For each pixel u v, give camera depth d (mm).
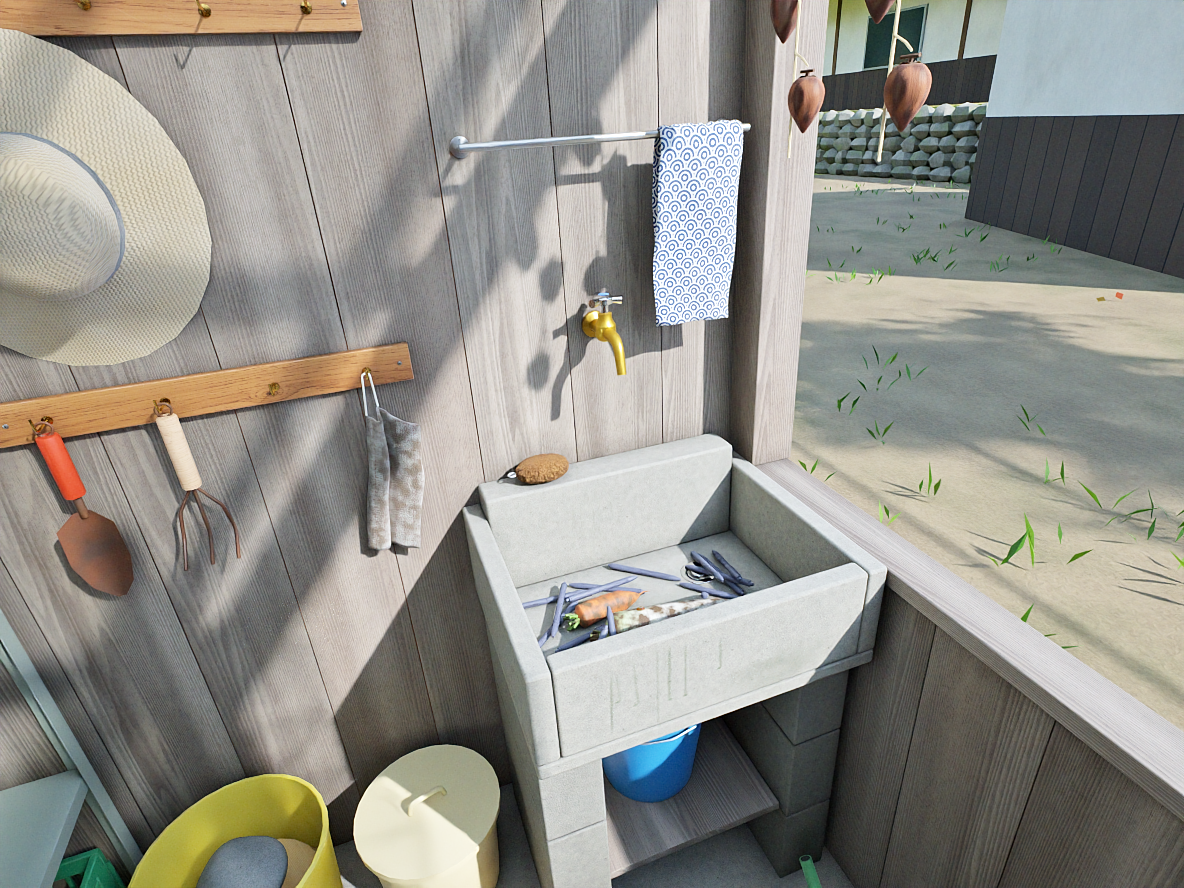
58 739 1098
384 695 1320
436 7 893
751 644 939
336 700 1285
